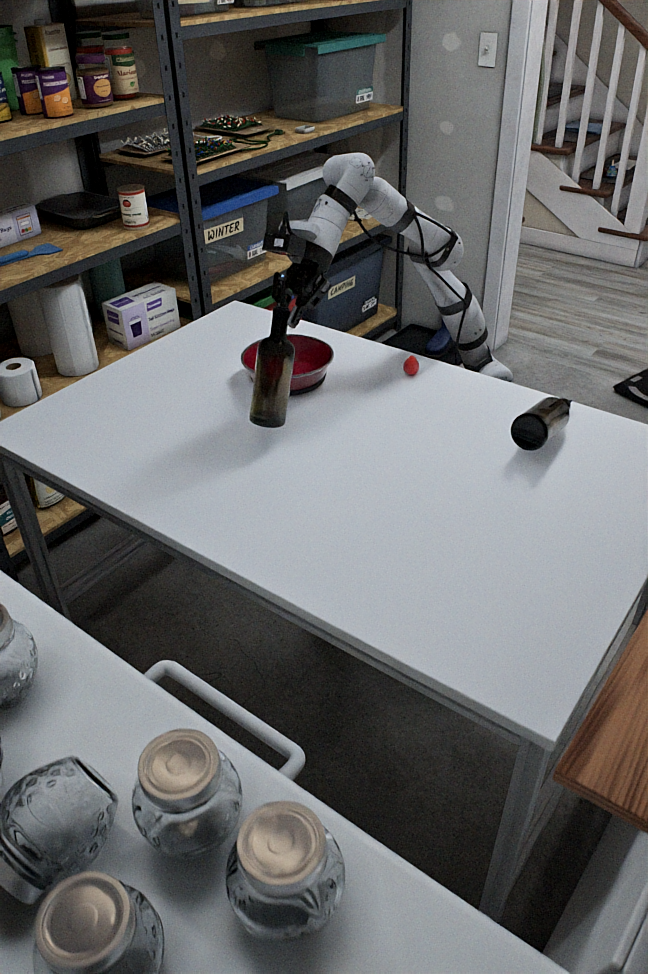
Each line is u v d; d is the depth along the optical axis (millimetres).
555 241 4328
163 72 2009
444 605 1145
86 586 1941
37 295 2229
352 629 1112
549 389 3070
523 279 4013
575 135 4292
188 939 648
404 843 1571
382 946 640
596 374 3162
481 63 2746
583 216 4153
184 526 1312
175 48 2011
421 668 1050
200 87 2689
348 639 1114
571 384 3099
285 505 1352
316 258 1396
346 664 1962
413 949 637
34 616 967
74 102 2041
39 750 806
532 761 1014
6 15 2056
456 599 1155
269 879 577
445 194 3117
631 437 1498
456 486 1383
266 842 602
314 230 1353
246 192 2571
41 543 1766
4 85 1828
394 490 1379
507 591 1165
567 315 3638
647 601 1711
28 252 2039
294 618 1196
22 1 2076
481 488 1377
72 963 528
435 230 1583
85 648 922
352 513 1329
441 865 1530
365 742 1772
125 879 692
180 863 704
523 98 2727
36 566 1792
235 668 1961
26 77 1858
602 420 1551
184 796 635
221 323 1975
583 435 1508
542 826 1368
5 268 1961
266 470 1439
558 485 1378
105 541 2380
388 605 1149
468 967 624
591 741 719
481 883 1497
